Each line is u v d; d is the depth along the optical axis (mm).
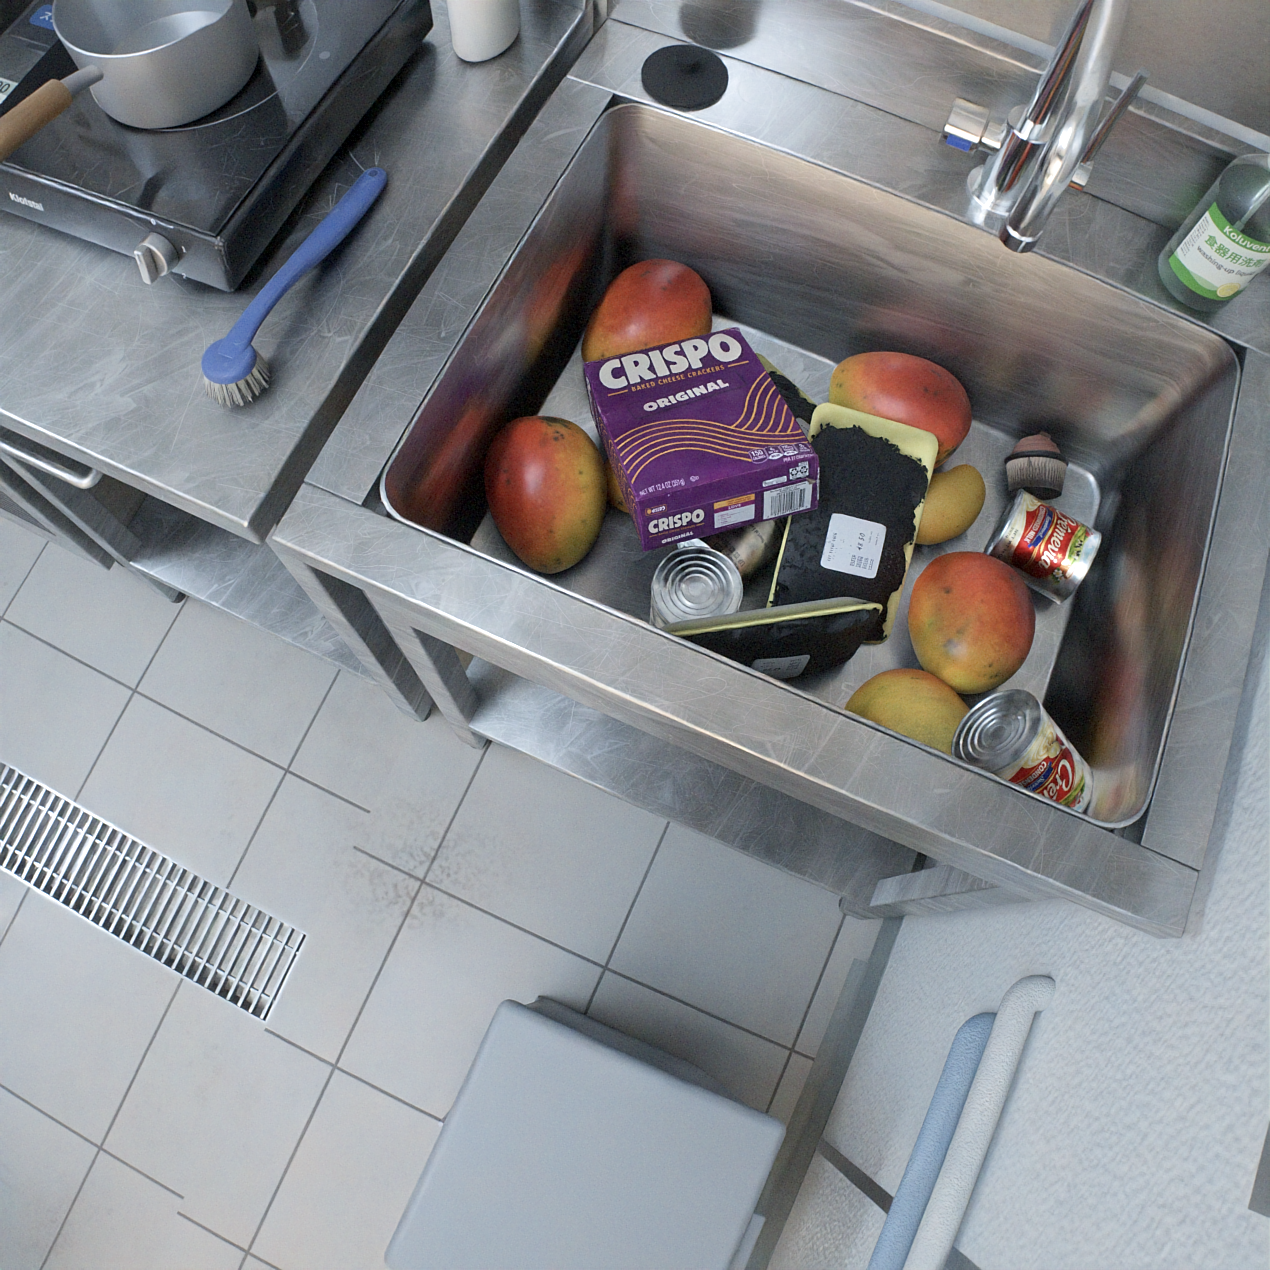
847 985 1397
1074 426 952
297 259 726
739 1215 859
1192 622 680
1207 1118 528
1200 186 741
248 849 1443
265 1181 1293
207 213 699
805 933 1421
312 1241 1269
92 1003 1362
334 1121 1323
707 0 795
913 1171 828
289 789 1473
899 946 1299
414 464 751
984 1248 704
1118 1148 601
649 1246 849
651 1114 888
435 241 785
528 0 864
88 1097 1319
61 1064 1332
